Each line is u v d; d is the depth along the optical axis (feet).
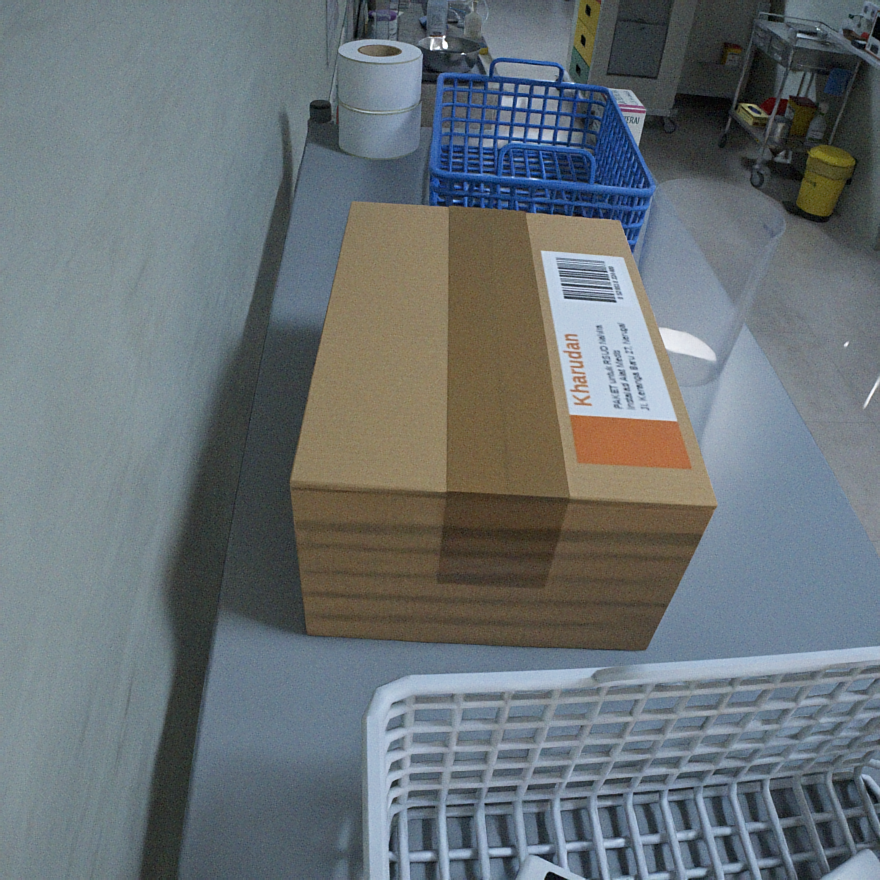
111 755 0.950
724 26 16.338
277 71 2.483
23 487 0.716
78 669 0.850
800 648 1.229
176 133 1.251
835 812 0.995
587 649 1.211
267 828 0.974
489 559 1.048
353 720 1.099
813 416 9.391
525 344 1.191
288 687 1.131
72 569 0.841
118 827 0.960
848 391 9.836
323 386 1.088
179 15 1.218
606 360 1.176
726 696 0.830
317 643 1.190
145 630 1.125
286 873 0.932
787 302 11.396
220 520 1.714
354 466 0.976
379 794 0.670
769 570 1.349
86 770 0.859
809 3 14.574
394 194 2.351
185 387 1.378
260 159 2.196
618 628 1.167
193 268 1.417
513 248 1.412
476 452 1.007
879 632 1.257
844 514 1.463
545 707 0.815
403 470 0.976
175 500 1.313
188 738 1.376
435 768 0.892
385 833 0.649
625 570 1.064
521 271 1.353
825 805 1.028
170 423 1.276
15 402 0.697
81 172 0.840
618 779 1.053
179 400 1.336
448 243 1.413
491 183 1.881
